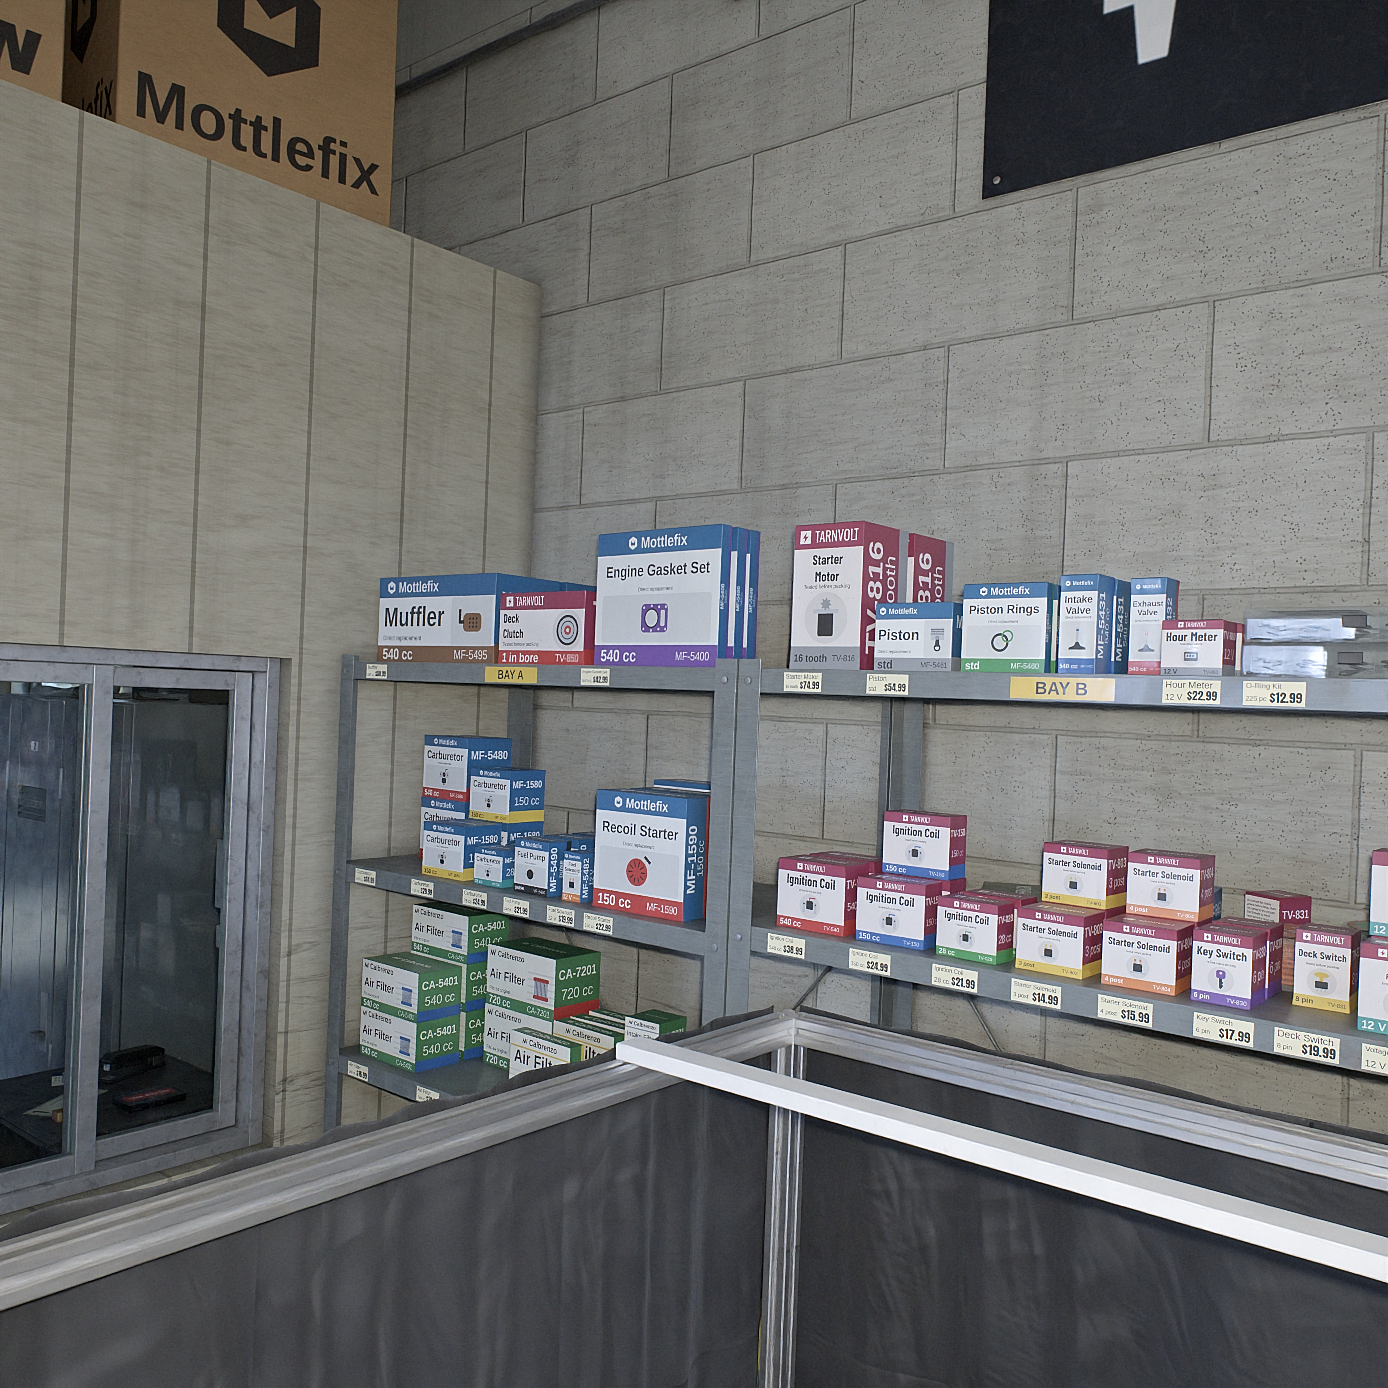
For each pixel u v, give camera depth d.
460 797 2.237
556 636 1.928
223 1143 2.116
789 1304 1.399
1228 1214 0.841
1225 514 1.693
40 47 1.896
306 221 2.148
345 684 2.218
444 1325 1.067
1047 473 1.858
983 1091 1.238
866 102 2.079
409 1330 1.053
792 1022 1.380
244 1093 2.167
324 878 2.214
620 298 2.430
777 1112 1.395
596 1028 1.996
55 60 1.911
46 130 1.814
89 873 1.943
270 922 2.173
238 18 2.158
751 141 2.233
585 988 2.134
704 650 1.732
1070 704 1.809
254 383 2.081
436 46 2.815
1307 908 1.536
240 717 2.164
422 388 2.348
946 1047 1.285
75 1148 1.939
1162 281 1.756
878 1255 1.356
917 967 1.475
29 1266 0.751
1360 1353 1.072
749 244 2.230
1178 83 1.743
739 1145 1.390
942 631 1.504
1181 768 1.722
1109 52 1.808
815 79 2.147
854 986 2.051
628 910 1.816
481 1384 1.102
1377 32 1.584
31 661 1.868
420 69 2.853
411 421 2.331
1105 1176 0.900
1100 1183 0.896
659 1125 1.292
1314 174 1.632
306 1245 0.952
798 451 2.150
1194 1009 1.271
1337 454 1.606
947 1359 1.325
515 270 2.628
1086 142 1.827
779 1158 1.398
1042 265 1.872
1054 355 1.856
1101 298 1.812
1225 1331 1.129
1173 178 1.750
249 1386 0.930
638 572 1.824
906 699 1.983
